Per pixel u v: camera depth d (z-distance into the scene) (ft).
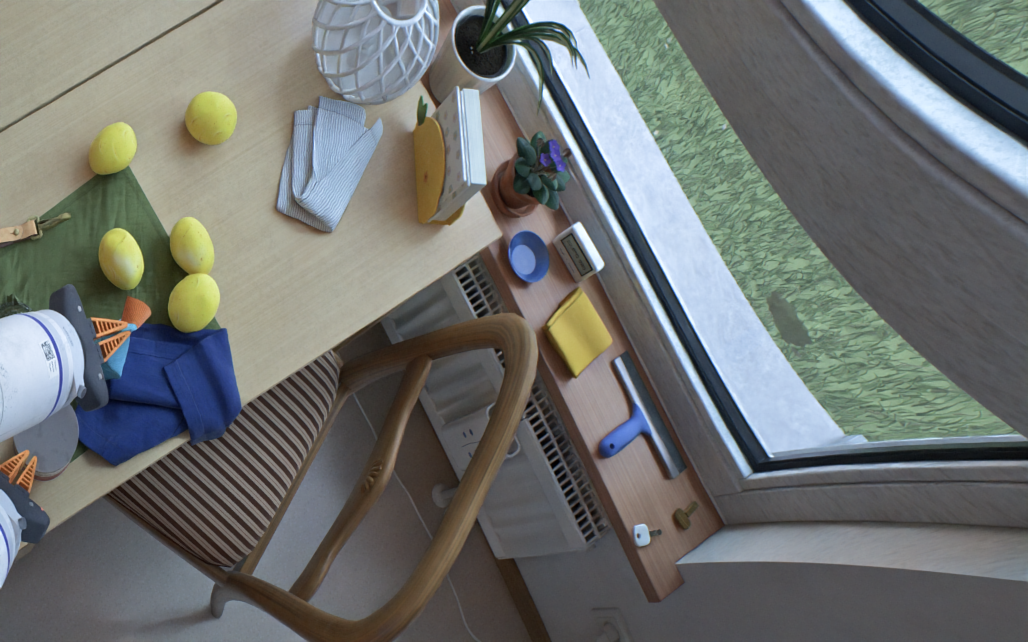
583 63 4.386
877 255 3.642
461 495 3.637
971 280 3.445
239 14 4.615
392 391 6.702
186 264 4.171
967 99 3.368
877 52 3.418
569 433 4.921
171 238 4.223
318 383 5.073
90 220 4.380
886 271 3.643
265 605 4.434
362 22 4.024
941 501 3.876
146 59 4.560
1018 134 3.338
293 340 4.267
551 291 4.992
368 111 4.511
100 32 4.588
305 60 4.565
